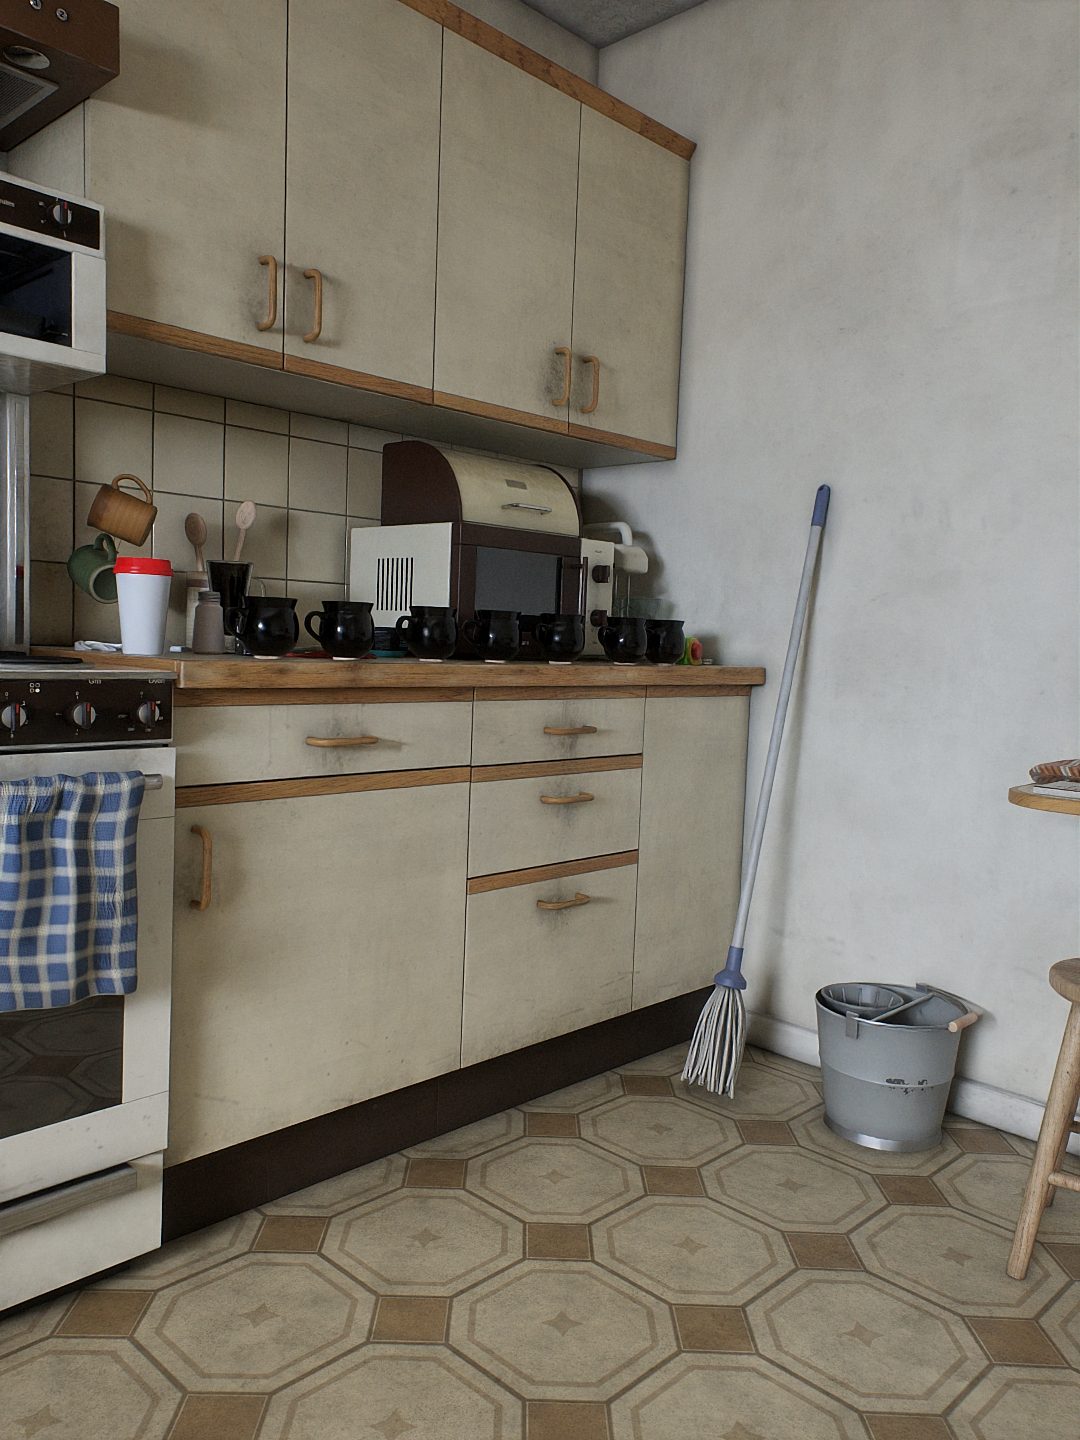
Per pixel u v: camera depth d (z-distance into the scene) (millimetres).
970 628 2330
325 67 2038
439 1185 1976
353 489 2525
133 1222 1630
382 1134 2064
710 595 2780
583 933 2331
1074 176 2175
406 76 2165
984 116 2291
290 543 2420
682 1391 1468
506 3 2749
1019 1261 1763
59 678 1483
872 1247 1834
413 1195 1938
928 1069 2160
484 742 2087
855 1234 1872
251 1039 1778
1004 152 2265
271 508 2381
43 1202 1500
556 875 2255
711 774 2613
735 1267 1758
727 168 2719
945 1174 2099
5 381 1815
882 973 2486
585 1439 1376
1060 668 2209
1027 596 2249
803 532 2595
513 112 2365
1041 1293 1730
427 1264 1732
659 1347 1555
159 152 1831
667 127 2694
